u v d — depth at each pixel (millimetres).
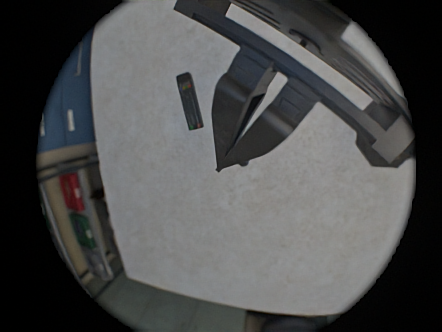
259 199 526
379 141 74
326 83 74
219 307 1087
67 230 1035
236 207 549
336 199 475
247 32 78
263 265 584
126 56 504
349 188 459
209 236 600
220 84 87
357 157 435
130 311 987
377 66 367
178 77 468
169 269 691
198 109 479
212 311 1056
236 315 1028
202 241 613
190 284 688
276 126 84
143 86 516
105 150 610
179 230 623
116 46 502
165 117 526
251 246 574
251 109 122
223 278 638
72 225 1000
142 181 605
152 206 623
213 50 448
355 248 497
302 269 555
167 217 620
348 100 73
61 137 636
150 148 564
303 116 83
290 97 82
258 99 122
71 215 968
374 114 90
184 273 677
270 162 491
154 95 516
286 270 570
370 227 471
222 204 557
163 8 443
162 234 647
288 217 520
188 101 476
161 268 701
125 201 648
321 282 553
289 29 83
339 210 480
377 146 75
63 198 943
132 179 613
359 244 491
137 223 663
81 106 720
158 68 492
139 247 698
